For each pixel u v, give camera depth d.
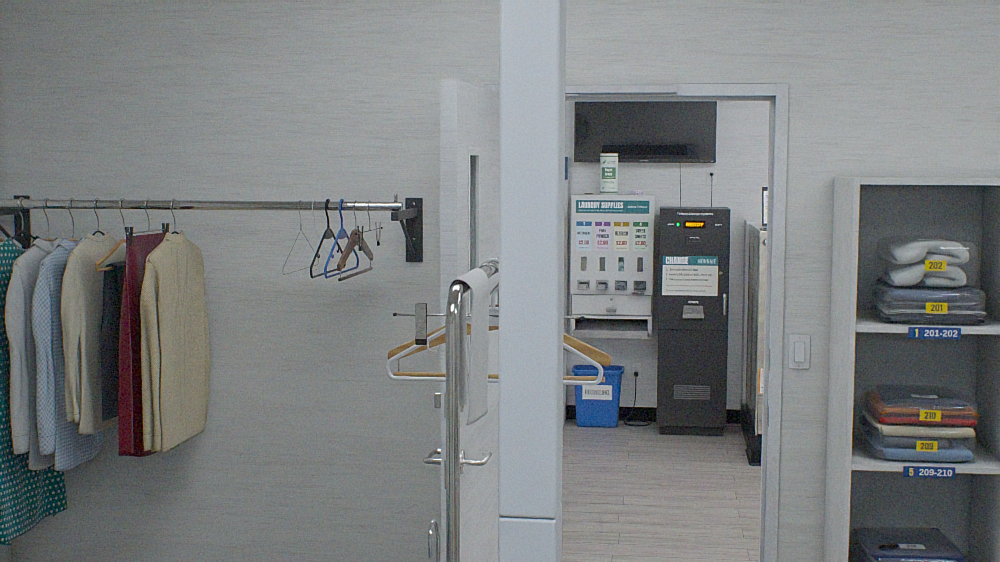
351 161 4.345
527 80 1.462
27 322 4.034
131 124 4.432
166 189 4.438
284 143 4.369
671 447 8.177
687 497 6.955
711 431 8.518
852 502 4.218
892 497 4.200
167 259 4.034
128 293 4.008
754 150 8.737
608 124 8.765
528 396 1.497
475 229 3.689
